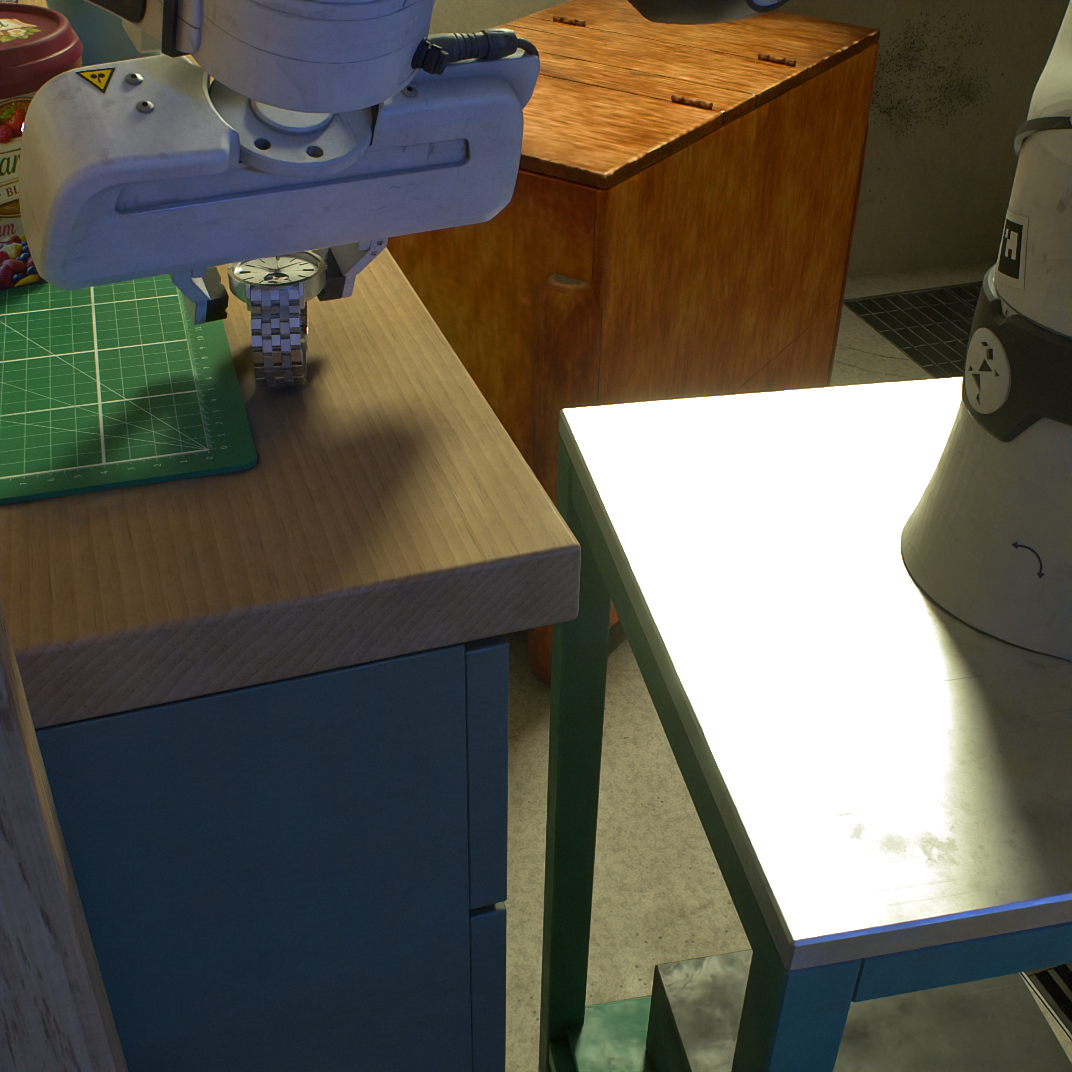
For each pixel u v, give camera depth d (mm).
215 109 485
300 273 569
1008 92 2662
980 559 595
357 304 648
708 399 774
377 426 553
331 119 506
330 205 536
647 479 701
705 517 673
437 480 519
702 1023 932
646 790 1562
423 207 561
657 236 1474
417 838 540
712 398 775
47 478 509
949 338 2582
